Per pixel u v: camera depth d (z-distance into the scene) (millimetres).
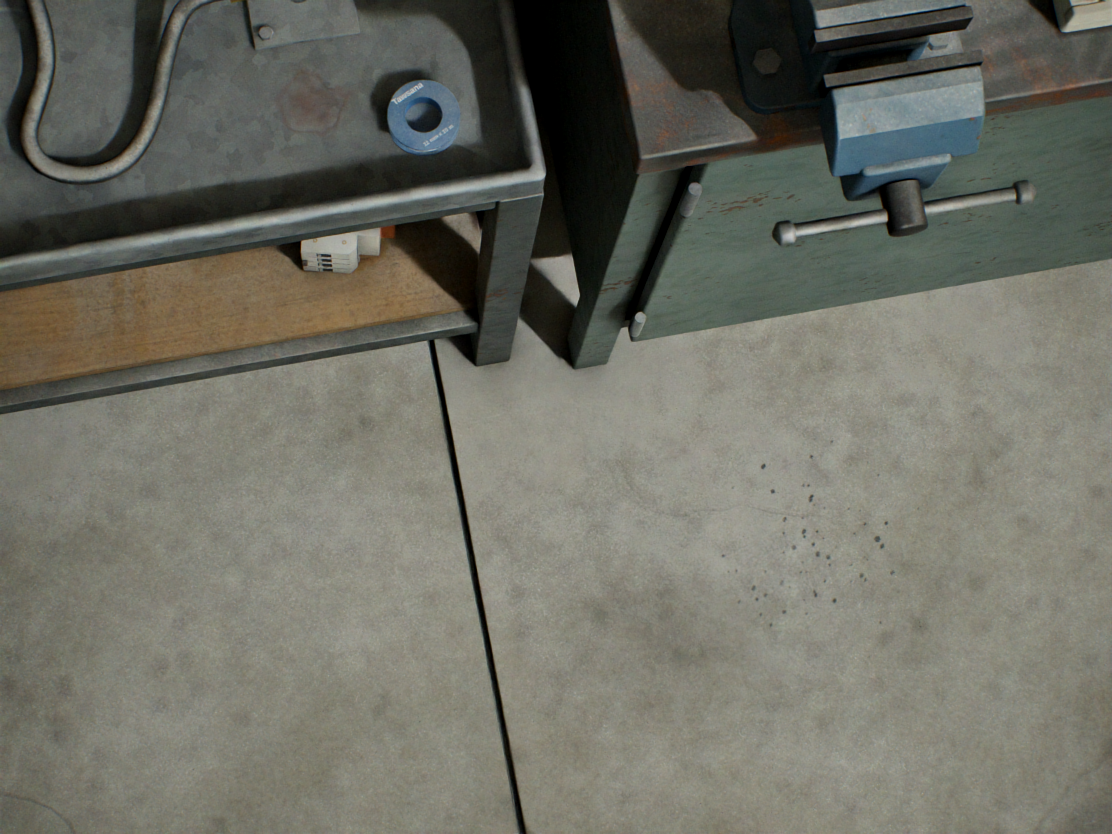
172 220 1863
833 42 1533
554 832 2415
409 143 1869
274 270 2306
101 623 2426
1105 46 1684
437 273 2315
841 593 2475
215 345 2290
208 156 1873
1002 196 1590
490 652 2447
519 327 2505
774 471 2493
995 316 2536
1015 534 2496
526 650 2446
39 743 2401
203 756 2408
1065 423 2520
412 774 2417
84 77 1879
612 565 2466
